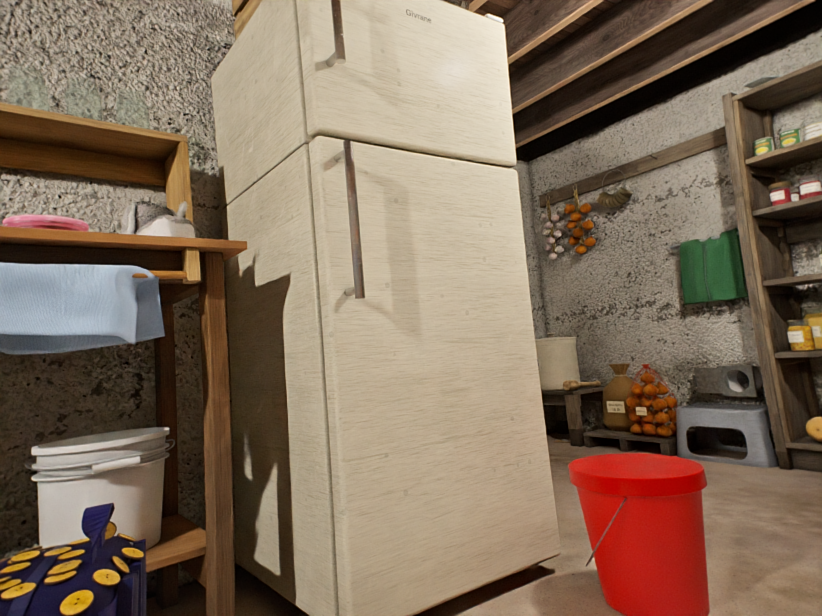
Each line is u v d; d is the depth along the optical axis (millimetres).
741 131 2558
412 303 1317
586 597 1340
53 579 592
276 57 1394
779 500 2014
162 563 1174
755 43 2834
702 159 3005
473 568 1316
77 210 1606
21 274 1006
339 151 1257
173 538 1311
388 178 1325
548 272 3801
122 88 1723
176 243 1159
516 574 1488
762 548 1593
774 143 2720
